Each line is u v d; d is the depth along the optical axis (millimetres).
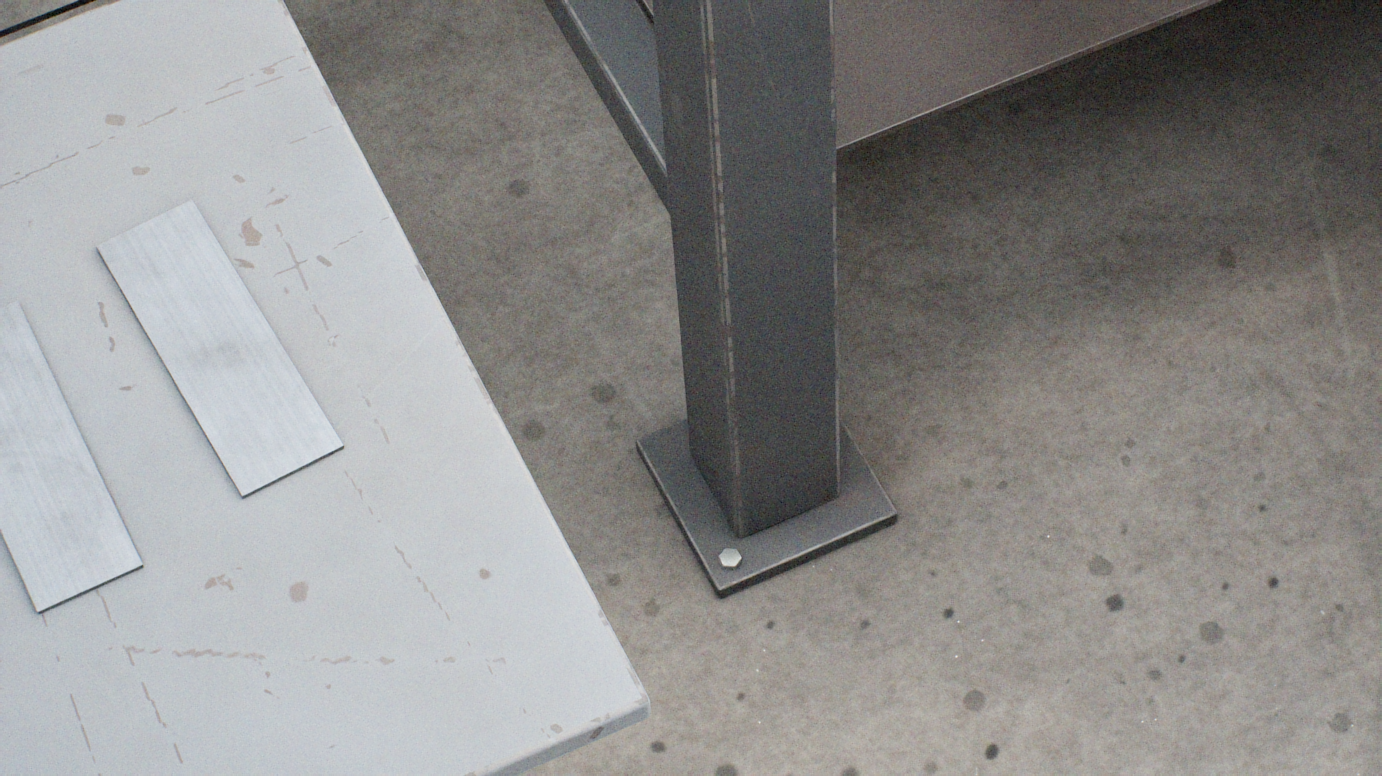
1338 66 2094
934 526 1906
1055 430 1941
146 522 870
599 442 1950
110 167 941
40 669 844
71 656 846
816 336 1754
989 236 2026
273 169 937
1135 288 1999
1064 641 1858
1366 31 2110
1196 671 1843
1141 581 1879
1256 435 1933
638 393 1969
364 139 2092
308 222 926
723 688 1850
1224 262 2007
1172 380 1958
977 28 1805
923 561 1893
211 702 837
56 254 923
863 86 1784
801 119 1591
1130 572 1883
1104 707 1832
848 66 1793
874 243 2026
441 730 830
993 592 1879
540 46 2130
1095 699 1836
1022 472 1925
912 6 1816
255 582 857
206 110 951
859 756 1821
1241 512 1903
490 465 876
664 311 2003
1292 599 1867
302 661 843
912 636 1864
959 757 1818
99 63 964
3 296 915
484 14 2148
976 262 2015
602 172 2068
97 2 2171
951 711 1835
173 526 868
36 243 926
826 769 1818
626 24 1825
